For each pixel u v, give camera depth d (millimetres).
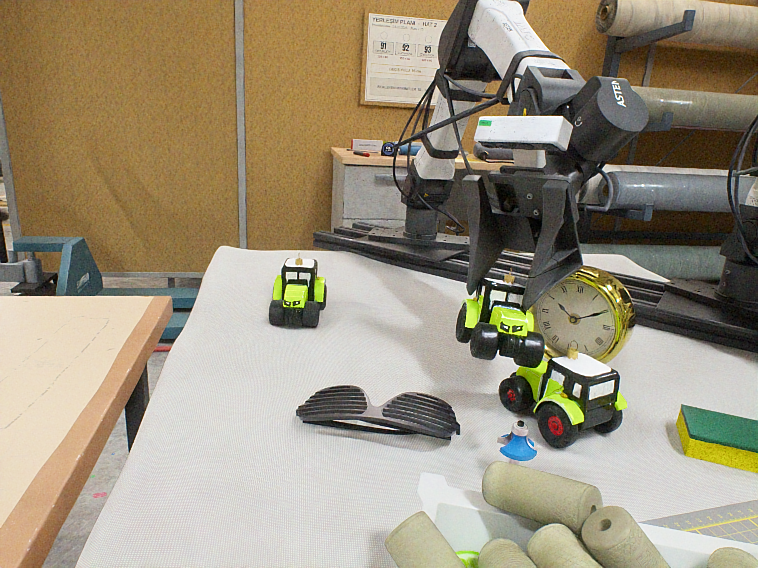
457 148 927
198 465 425
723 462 470
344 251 1070
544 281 532
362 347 659
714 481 449
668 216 3396
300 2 2671
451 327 737
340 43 2760
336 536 367
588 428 481
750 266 739
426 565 242
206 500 390
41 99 2609
